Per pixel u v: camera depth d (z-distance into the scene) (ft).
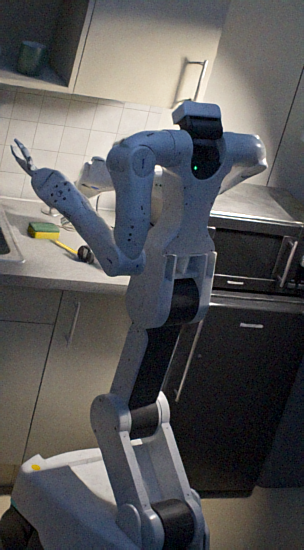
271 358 12.172
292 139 13.081
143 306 9.629
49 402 11.461
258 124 12.824
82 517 10.003
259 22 12.156
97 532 9.892
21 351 11.026
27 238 11.291
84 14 10.402
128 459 10.006
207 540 10.310
